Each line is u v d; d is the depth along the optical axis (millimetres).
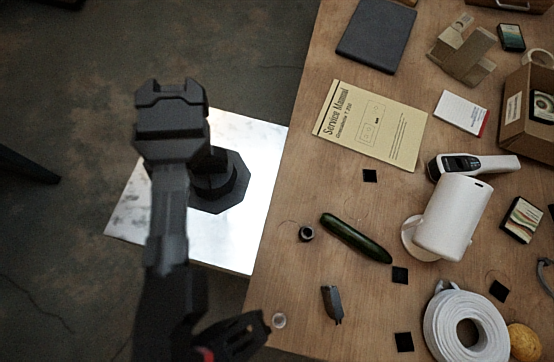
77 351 1254
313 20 2041
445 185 611
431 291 663
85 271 1368
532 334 613
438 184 634
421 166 776
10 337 1256
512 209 731
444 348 574
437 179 738
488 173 740
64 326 1284
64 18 1904
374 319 634
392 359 609
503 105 843
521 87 806
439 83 881
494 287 670
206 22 1970
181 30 1931
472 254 699
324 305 637
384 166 768
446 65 884
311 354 602
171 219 336
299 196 723
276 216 701
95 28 1891
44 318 1289
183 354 288
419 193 747
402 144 789
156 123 381
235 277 1402
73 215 1456
